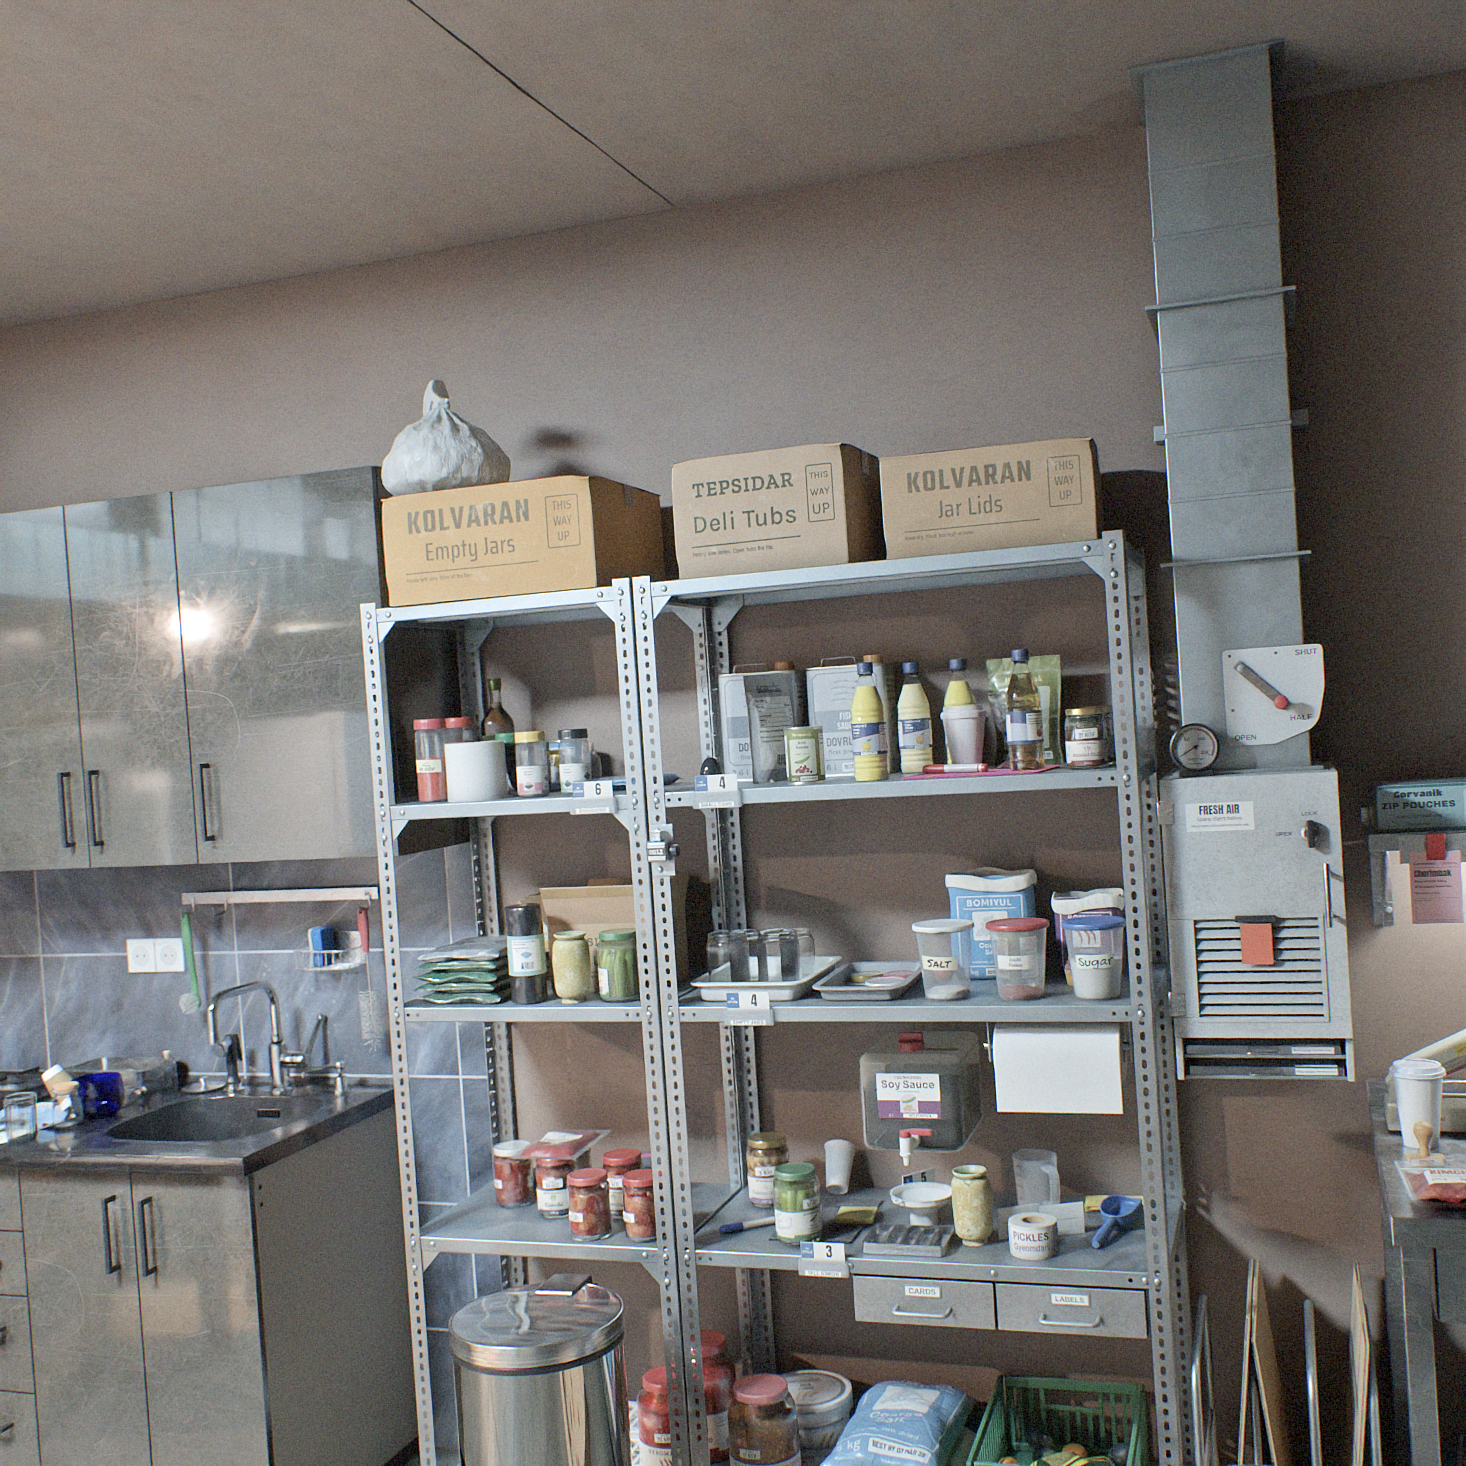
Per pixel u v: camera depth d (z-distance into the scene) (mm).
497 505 3190
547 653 3681
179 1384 3357
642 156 3196
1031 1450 3336
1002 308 3314
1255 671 2893
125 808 3666
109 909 4097
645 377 3576
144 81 2684
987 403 3332
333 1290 3541
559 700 3676
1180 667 2939
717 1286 3607
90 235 3457
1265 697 2889
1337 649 3131
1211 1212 3251
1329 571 3130
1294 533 2866
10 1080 4020
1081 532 2930
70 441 4090
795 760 3052
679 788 3243
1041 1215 3011
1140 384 3231
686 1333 3137
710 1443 3397
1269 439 2873
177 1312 3351
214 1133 3827
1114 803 3281
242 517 3533
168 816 3628
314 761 3498
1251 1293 2996
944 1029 3415
